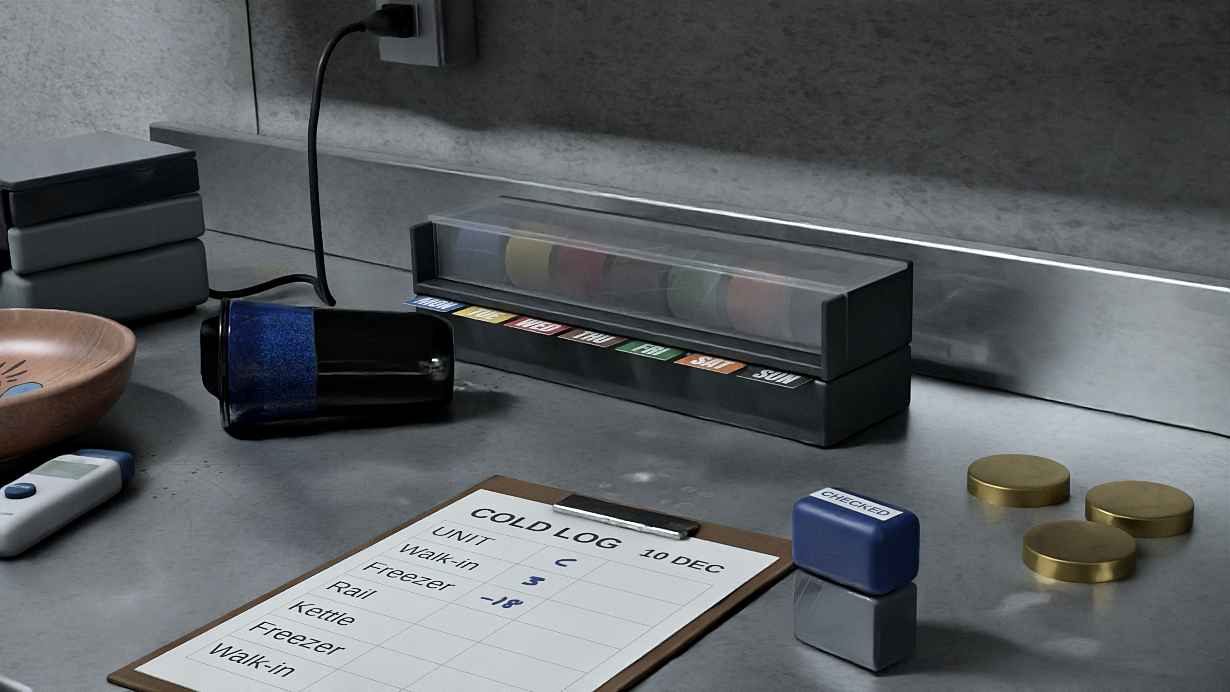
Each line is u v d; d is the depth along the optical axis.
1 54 2.062
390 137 1.691
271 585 1.034
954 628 0.958
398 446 1.243
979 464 1.146
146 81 1.905
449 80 1.624
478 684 0.904
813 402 1.209
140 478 1.200
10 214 1.459
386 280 1.655
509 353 1.380
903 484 1.151
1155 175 1.226
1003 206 1.305
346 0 1.684
